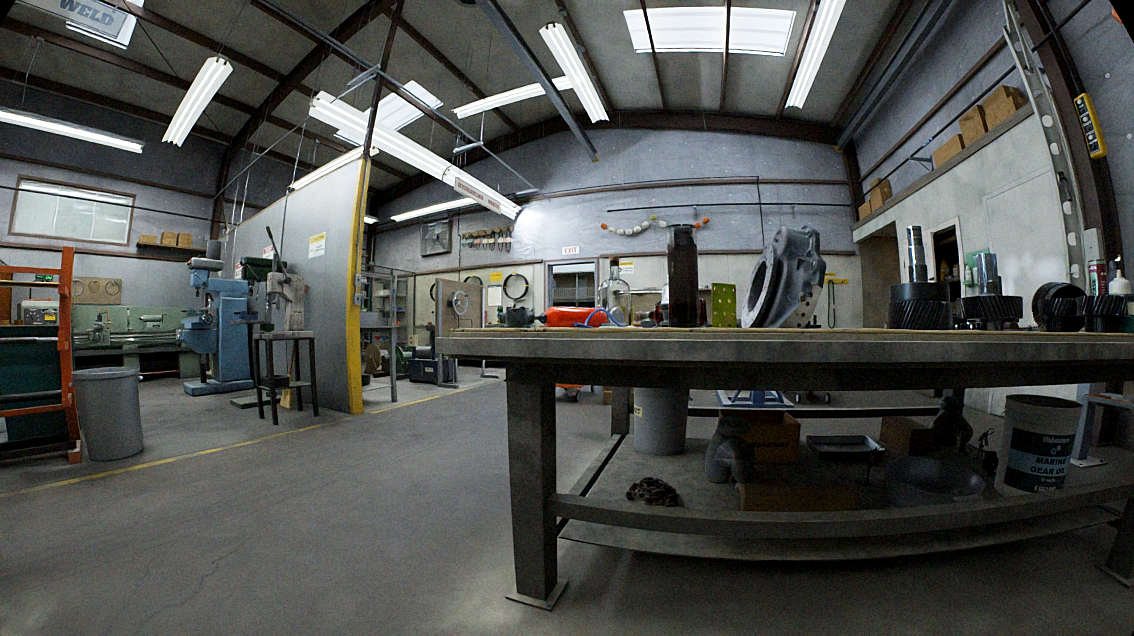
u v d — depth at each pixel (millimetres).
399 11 2880
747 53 3960
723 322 646
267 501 1220
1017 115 1186
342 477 1628
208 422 2152
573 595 904
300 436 2194
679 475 1367
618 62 4922
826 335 531
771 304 1081
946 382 499
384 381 5061
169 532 773
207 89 2238
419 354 5145
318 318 3136
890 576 702
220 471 1384
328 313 3062
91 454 990
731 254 5893
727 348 554
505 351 703
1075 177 836
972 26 1376
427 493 1571
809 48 3058
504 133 7450
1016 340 362
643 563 1053
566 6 3724
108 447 1071
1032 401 655
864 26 2586
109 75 1971
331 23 3291
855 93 3749
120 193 3021
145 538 682
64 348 899
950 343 398
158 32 1966
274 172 6031
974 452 1002
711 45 4088
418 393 4204
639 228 6376
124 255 3252
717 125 5739
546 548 868
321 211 3131
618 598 881
